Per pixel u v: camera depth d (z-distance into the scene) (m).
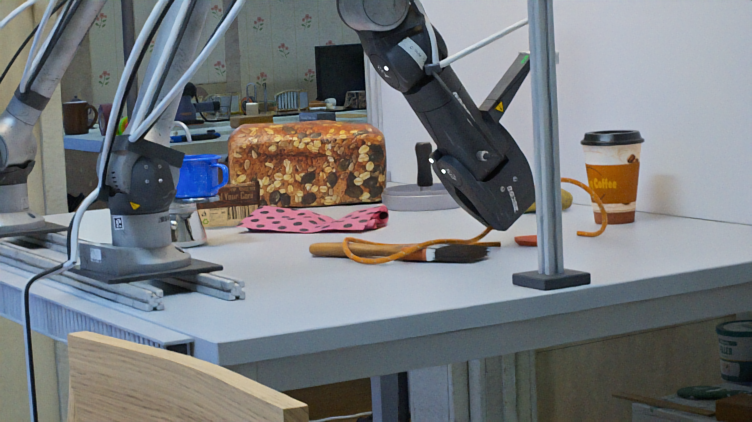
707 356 4.266
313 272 1.984
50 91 2.312
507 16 2.621
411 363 1.699
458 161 2.045
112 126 1.865
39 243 2.346
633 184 2.253
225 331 1.639
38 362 3.397
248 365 1.616
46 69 2.295
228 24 1.755
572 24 2.477
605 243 2.089
